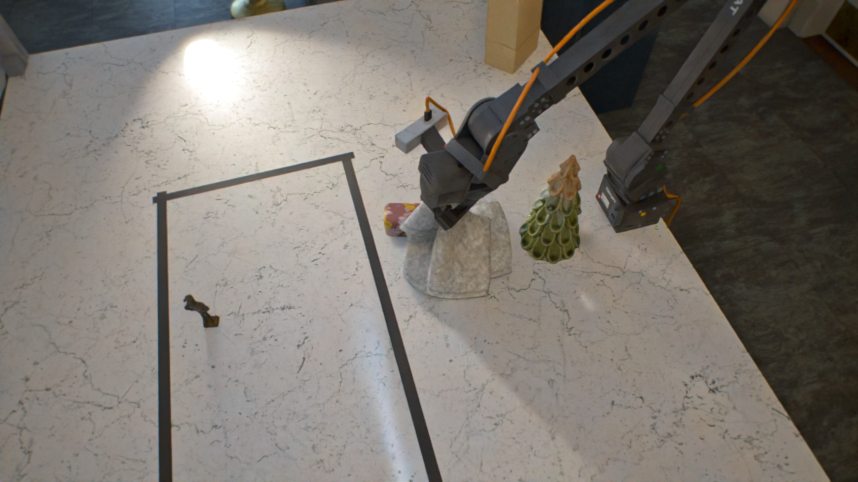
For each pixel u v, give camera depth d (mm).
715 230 2094
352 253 1079
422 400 918
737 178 2232
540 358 955
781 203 2159
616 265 1055
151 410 916
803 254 2030
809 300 1926
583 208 1131
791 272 1989
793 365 1798
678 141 2348
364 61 1396
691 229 2099
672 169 2264
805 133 2362
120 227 1123
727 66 2607
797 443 871
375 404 915
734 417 894
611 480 845
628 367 943
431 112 852
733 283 1968
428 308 1011
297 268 1063
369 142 1242
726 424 888
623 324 987
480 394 922
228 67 1392
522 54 1348
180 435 892
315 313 1009
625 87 2349
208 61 1406
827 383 1763
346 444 881
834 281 1966
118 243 1101
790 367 1794
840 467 1625
